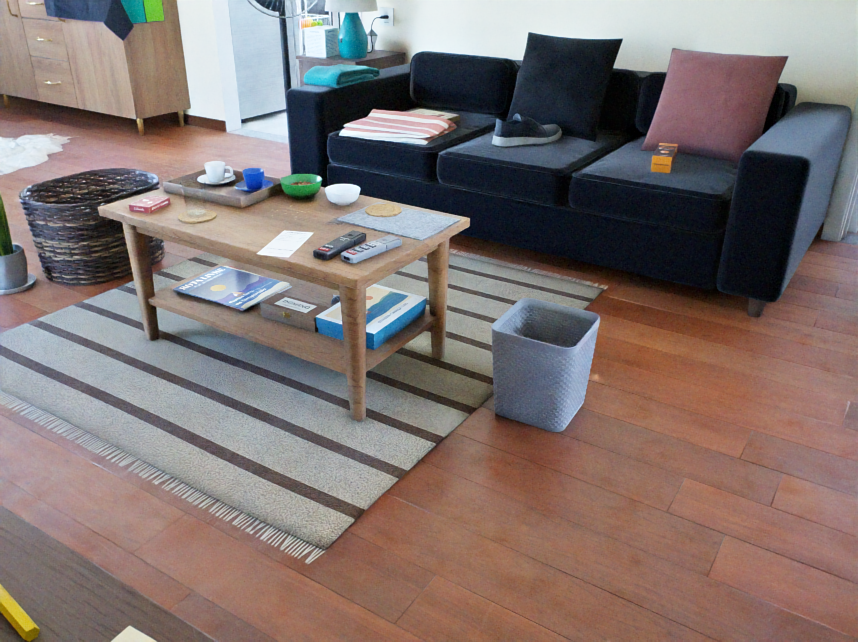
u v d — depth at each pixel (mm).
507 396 1919
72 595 388
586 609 1401
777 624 1377
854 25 2821
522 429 1911
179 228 1969
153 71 4595
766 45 2996
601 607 1406
